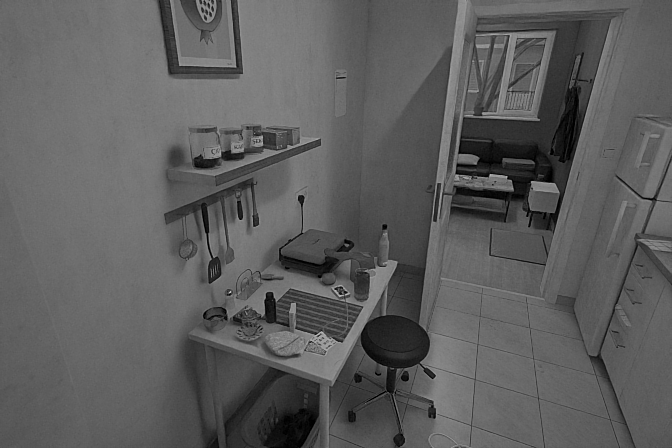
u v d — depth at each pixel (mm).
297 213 2186
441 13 2573
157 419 1385
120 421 1229
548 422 1948
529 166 5169
